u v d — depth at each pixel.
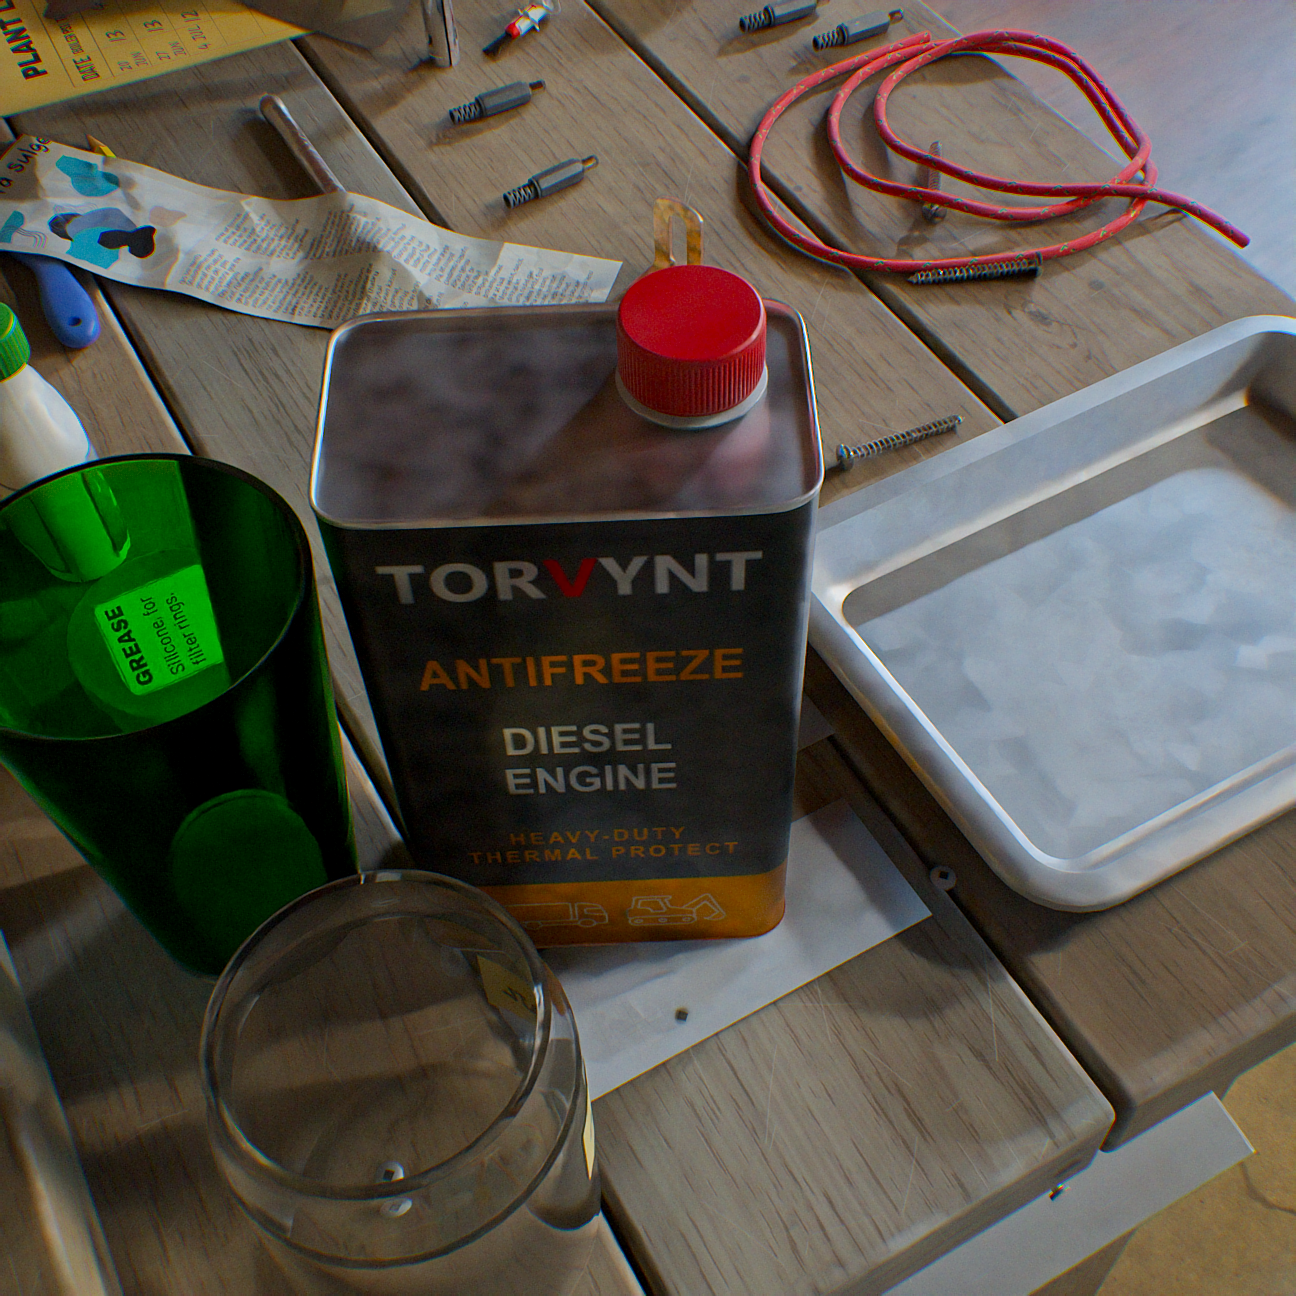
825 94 0.737
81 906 0.492
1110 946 0.473
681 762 0.400
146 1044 0.464
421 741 0.390
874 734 0.521
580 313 0.365
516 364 0.356
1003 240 0.670
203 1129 0.448
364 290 0.652
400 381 0.354
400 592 0.344
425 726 0.384
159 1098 0.454
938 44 0.748
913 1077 0.450
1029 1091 0.447
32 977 0.478
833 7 0.779
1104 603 0.546
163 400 0.654
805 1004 0.464
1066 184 0.691
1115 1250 1.023
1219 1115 0.646
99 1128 0.449
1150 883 0.459
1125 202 0.682
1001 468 0.566
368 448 0.341
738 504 0.328
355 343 0.362
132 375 0.637
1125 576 0.553
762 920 0.470
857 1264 0.421
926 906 0.482
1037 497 0.576
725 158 0.711
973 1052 0.454
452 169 0.712
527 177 0.707
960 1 1.591
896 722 0.493
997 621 0.543
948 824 0.499
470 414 0.347
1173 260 0.658
